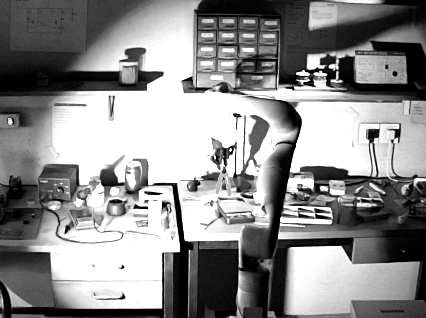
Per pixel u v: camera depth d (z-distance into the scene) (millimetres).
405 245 2685
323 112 3107
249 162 3139
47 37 2914
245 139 3109
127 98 3016
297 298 3341
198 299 3297
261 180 2309
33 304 3234
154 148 3084
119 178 3107
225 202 2836
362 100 2898
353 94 2861
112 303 2601
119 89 2839
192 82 2969
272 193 2275
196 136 3086
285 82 3032
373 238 2664
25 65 2938
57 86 2873
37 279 3202
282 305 3344
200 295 3292
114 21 2923
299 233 2626
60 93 2798
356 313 3060
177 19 2944
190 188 2985
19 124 2981
